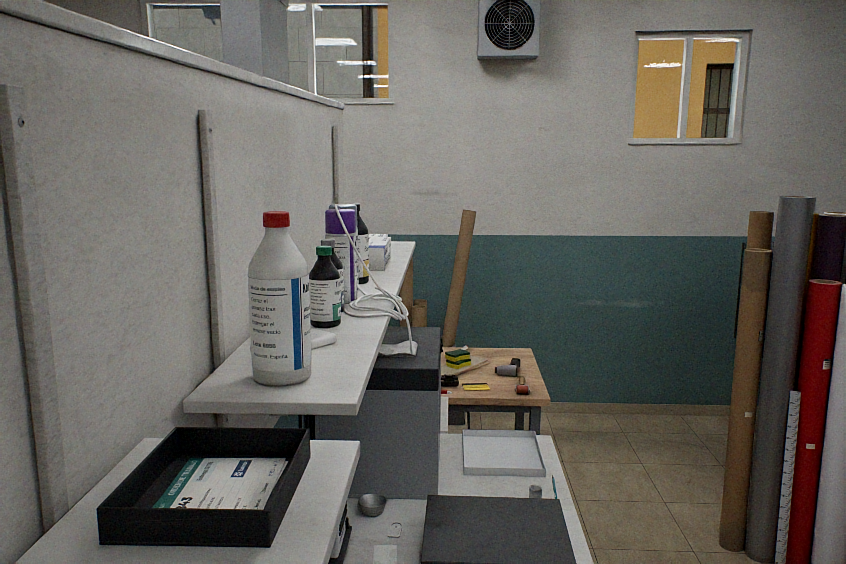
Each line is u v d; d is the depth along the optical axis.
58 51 0.697
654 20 4.404
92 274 0.764
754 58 4.425
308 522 0.666
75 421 0.733
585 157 4.582
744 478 3.205
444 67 4.508
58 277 0.699
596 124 4.539
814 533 3.077
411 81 4.533
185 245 1.028
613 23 4.417
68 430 0.720
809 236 2.921
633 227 4.657
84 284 0.748
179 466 0.774
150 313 0.911
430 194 4.668
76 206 0.731
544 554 1.512
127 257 0.845
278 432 0.793
